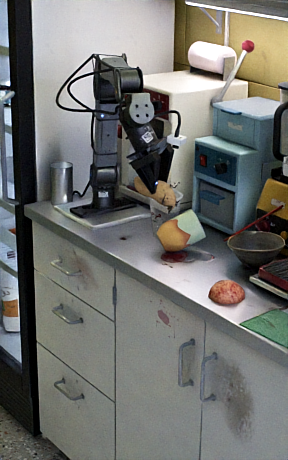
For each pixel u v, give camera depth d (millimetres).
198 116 2532
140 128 2120
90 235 2430
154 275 2183
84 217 2518
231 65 2604
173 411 2264
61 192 2629
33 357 2921
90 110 2157
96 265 2432
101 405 2572
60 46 2631
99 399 2574
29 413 3039
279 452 1946
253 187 2391
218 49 2594
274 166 2414
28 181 2707
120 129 2699
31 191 2724
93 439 2656
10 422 3196
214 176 2422
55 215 2576
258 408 1976
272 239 2264
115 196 2703
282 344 1853
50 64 2629
